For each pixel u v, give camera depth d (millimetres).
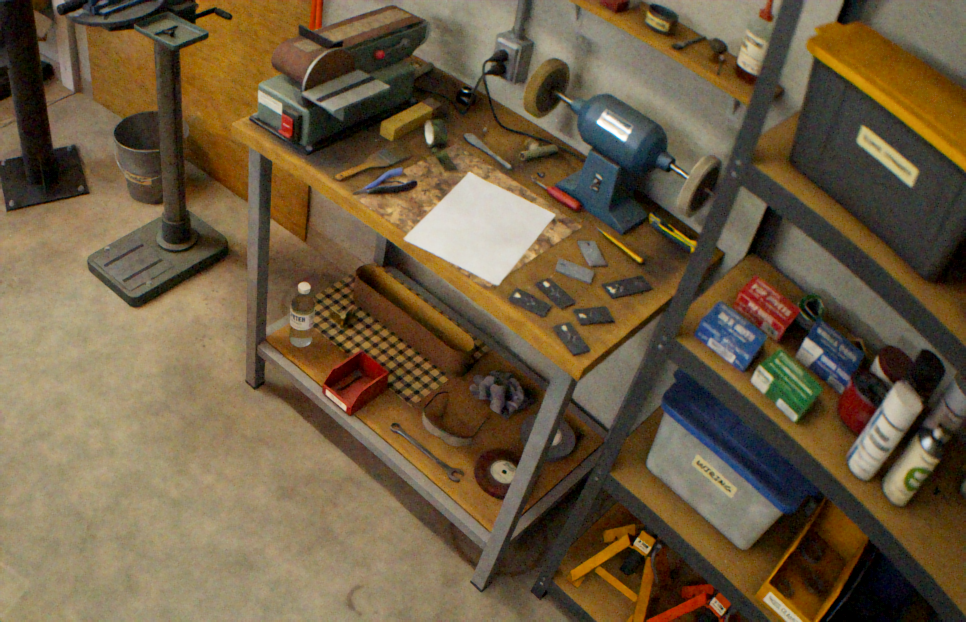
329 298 2703
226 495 2592
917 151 989
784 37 1011
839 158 1135
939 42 1094
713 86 1585
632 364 2297
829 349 1523
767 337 1545
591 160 1779
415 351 2605
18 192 3227
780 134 1286
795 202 1199
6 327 2902
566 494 2413
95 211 3181
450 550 2513
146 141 3171
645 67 1693
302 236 3074
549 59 1735
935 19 1077
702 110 1651
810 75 1082
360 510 2572
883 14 1143
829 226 1171
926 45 1115
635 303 1743
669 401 1776
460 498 2366
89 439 2683
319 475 2627
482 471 2385
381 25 1908
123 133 3089
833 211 1185
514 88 2025
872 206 1135
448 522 2556
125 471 2629
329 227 2952
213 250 3007
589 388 2480
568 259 1799
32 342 2869
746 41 1354
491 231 1828
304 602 2435
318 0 2077
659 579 2319
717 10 1440
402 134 1984
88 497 2587
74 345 2861
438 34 2085
